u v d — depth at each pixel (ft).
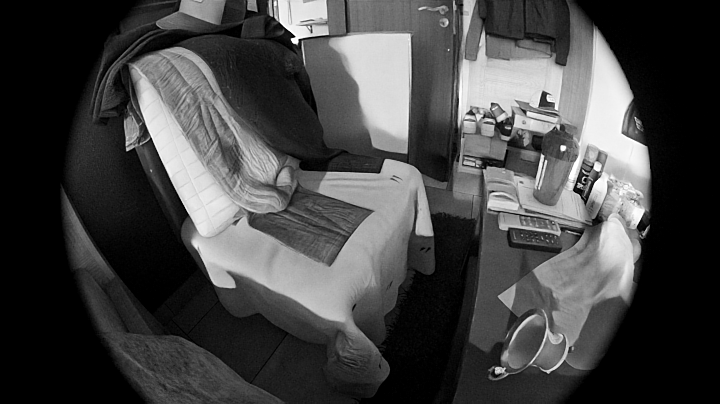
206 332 2.432
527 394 0.679
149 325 1.259
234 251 1.400
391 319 2.626
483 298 1.179
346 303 1.179
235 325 2.562
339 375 1.369
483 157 4.929
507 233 1.549
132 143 1.178
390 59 2.804
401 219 1.848
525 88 4.595
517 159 4.643
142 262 2.147
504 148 4.597
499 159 4.735
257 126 1.572
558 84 4.107
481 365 0.868
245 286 1.526
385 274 1.853
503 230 1.615
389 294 2.156
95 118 0.955
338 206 1.709
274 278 1.249
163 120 1.126
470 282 2.408
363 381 1.469
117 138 1.687
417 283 2.972
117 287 1.397
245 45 1.473
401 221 1.858
